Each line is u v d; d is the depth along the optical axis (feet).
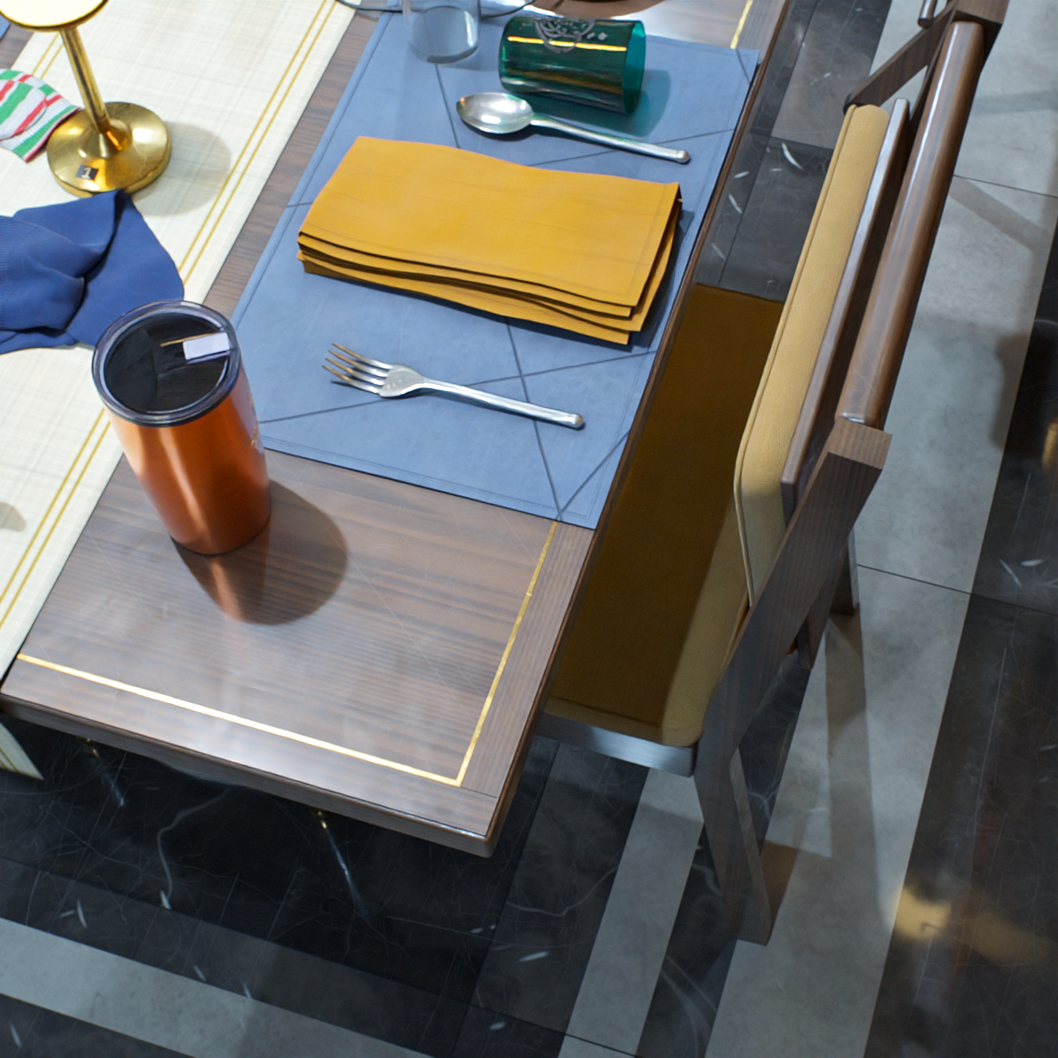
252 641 3.830
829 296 4.104
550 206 4.332
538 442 4.059
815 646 4.462
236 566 3.927
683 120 4.547
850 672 6.470
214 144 4.569
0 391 4.191
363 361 4.178
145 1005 5.931
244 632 3.842
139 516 4.002
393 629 3.833
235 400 3.554
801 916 6.010
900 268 3.769
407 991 5.925
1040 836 6.126
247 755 3.693
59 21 4.017
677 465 5.084
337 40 4.743
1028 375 7.115
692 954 5.956
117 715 3.750
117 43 4.769
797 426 3.910
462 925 6.035
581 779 6.292
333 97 4.644
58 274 4.221
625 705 4.732
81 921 6.088
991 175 7.658
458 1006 5.893
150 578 3.919
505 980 5.933
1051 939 5.940
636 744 4.870
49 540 3.972
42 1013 5.930
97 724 3.749
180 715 3.745
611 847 6.159
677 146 4.503
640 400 4.118
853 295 4.105
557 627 3.821
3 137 4.583
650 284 4.206
